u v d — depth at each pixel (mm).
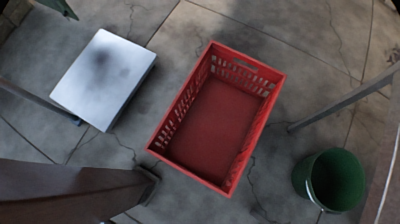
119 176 739
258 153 1183
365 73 1329
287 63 1349
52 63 1375
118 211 701
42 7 1546
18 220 242
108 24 1460
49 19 1499
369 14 1495
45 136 1222
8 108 1281
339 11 1491
